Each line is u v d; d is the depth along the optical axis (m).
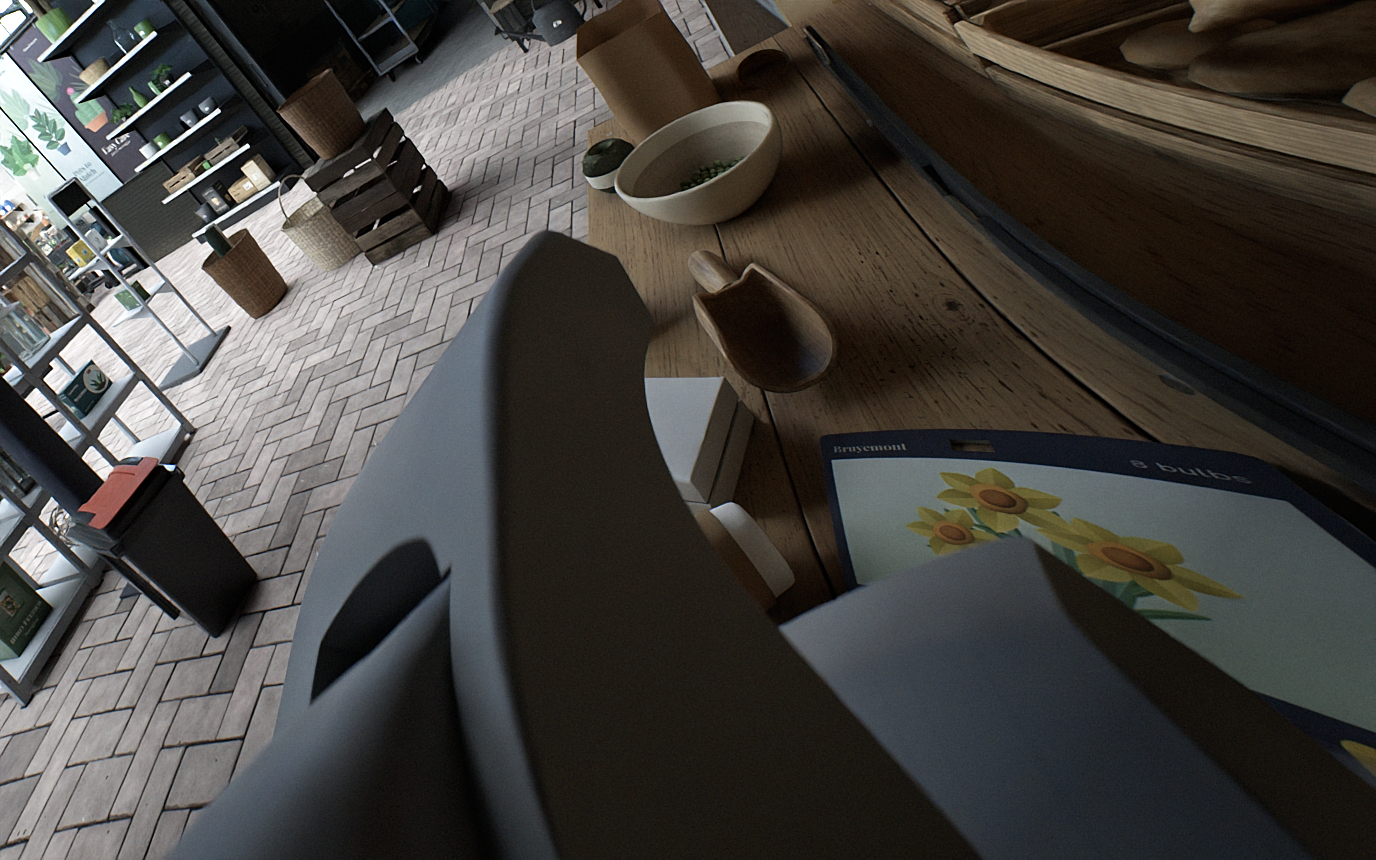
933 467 0.423
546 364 0.101
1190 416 0.411
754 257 0.661
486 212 3.357
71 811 1.942
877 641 0.126
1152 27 0.571
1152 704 0.101
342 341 3.196
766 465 0.485
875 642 0.126
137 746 1.937
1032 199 0.540
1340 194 0.453
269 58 12.420
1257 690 0.340
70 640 2.585
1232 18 0.522
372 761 0.068
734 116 0.780
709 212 0.696
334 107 3.525
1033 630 0.110
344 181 3.534
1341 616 0.352
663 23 0.870
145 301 4.158
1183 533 0.375
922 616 0.124
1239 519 0.376
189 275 6.552
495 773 0.065
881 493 0.423
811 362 0.504
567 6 4.909
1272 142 0.445
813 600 0.409
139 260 8.456
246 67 7.005
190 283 6.235
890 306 0.527
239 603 2.131
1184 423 0.410
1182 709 0.104
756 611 0.081
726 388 0.510
